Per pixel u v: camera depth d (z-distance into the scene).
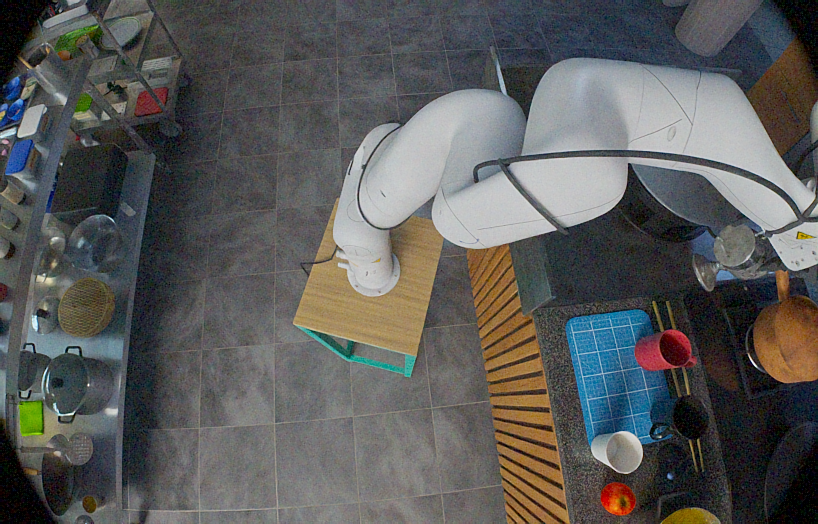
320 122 2.167
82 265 1.574
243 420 1.618
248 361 1.706
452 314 1.803
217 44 2.382
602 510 0.751
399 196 0.473
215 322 1.762
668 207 0.929
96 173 1.659
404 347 0.854
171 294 1.802
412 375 1.704
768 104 2.045
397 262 0.912
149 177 1.816
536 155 0.272
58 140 1.189
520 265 0.981
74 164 1.676
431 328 1.778
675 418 0.801
